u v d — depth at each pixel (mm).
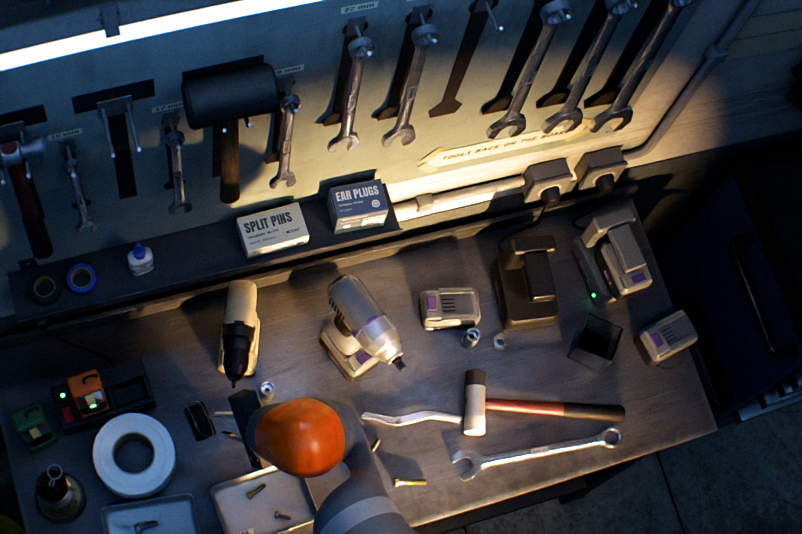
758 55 2139
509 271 2437
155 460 2189
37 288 1960
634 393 2440
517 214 2485
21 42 1159
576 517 3251
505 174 2323
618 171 2369
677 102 2211
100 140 1644
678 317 2440
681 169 2619
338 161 1976
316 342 2375
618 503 3283
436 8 1599
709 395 2933
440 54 1730
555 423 2392
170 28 1219
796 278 2536
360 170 2040
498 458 2338
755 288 2636
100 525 2180
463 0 1600
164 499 2199
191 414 2267
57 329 2253
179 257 2019
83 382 2063
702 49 2039
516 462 2351
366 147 1958
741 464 3378
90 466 2217
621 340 2477
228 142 1650
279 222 2027
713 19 1935
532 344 2443
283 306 2390
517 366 2422
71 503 2150
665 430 2422
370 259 2446
